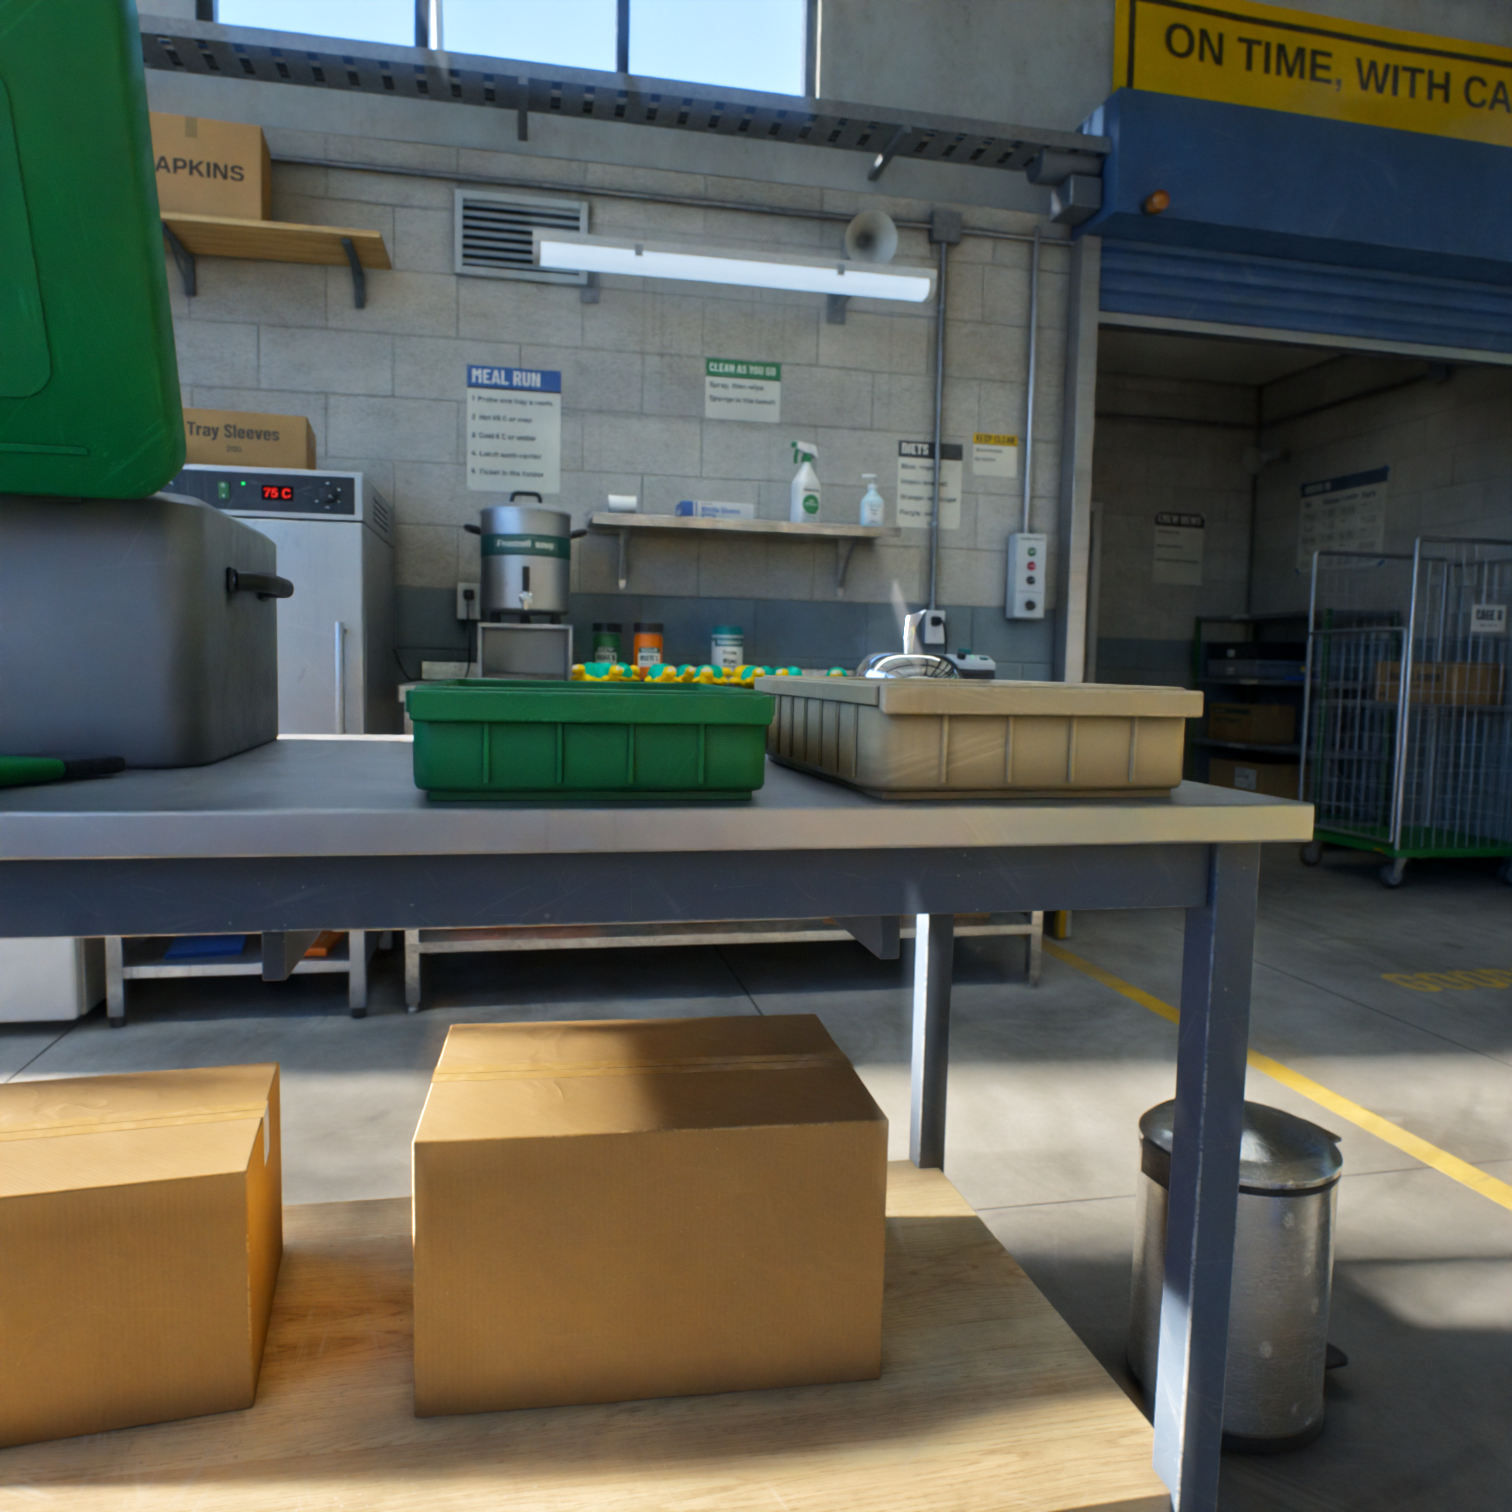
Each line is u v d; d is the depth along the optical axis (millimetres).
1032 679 3961
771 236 3639
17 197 835
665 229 3567
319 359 3387
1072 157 3598
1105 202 3619
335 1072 2522
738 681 3222
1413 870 5485
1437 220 3805
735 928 3171
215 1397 1107
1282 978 3473
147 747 1030
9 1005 2678
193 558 1041
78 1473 1022
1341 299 4002
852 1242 1171
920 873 926
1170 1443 1033
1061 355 3882
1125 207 3564
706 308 3615
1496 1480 1296
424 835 802
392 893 839
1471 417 5528
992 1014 3055
